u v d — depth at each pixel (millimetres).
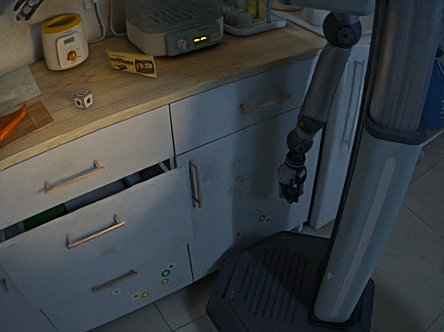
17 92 940
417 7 490
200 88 932
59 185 807
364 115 689
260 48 1076
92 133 832
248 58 1026
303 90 1150
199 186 1062
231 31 1147
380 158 659
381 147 645
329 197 1515
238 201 1261
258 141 1159
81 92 847
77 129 799
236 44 1099
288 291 1151
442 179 1880
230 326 1096
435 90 1872
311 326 1050
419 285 1399
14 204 796
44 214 1146
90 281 994
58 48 948
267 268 1222
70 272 934
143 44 1026
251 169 1210
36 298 909
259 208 1350
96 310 1164
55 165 815
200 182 1114
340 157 1398
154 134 933
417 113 603
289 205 1452
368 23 1274
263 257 1256
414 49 533
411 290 1385
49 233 832
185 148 1014
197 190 1072
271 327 1056
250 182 1243
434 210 1714
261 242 1305
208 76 951
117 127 862
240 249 1346
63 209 1146
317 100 1001
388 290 1400
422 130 628
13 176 761
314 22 1219
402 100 594
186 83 927
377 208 730
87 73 994
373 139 647
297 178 1179
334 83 966
